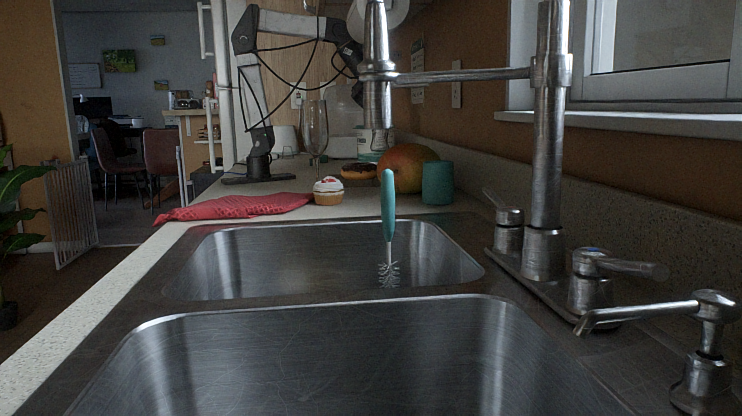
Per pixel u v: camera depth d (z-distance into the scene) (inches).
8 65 153.93
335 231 35.95
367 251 36.39
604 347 17.06
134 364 19.14
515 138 36.69
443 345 22.20
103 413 16.26
